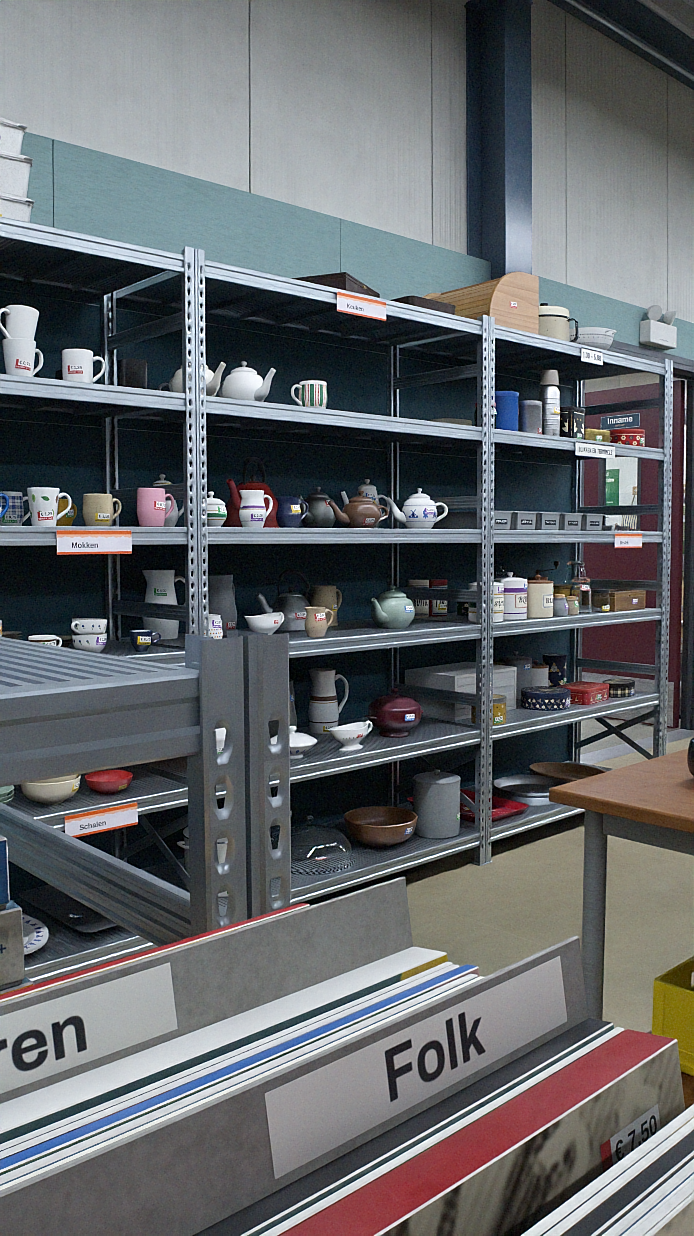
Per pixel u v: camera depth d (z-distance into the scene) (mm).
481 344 3471
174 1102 359
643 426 6205
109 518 2581
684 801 1609
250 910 603
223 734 2909
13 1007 364
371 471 3796
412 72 4193
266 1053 394
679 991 1736
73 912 2813
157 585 3027
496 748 4395
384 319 3130
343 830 3633
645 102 5415
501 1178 318
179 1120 289
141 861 3204
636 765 1874
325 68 3871
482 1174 313
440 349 3890
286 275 3712
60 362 2924
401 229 4198
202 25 3480
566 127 4939
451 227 4405
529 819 3784
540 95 4787
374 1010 429
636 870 3517
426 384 3705
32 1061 366
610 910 3134
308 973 456
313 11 3814
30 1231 256
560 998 412
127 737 545
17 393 2343
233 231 3540
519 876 3470
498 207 4439
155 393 2595
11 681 540
